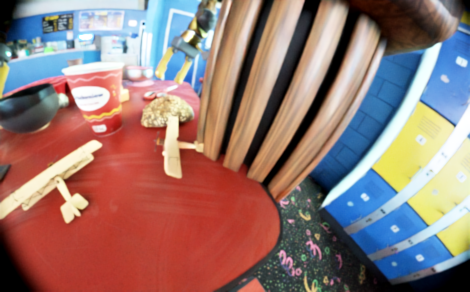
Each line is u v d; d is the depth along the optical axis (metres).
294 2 0.050
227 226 0.089
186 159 0.143
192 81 2.796
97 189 0.062
